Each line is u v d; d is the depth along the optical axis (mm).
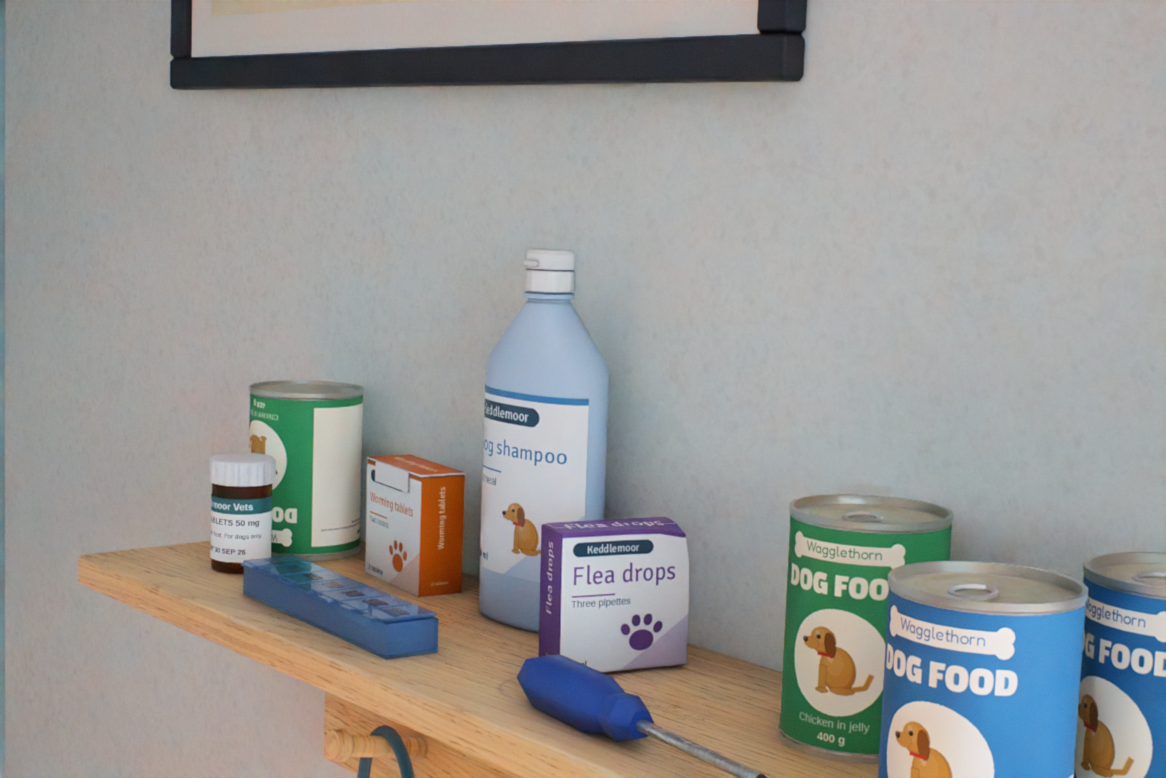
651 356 1076
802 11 966
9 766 1804
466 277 1207
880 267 943
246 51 1382
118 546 1603
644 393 1082
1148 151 822
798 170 982
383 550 1181
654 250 1070
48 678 1726
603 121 1098
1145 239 826
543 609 987
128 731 1606
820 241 973
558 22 1108
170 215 1505
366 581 1181
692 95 1040
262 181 1394
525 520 1063
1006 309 885
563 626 969
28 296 1719
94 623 1646
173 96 1492
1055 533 870
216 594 1132
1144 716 733
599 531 972
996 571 760
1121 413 839
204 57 1420
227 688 1471
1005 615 690
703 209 1038
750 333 1015
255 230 1405
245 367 1426
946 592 723
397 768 1263
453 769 1214
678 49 1021
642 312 1080
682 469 1061
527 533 1062
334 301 1327
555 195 1135
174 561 1218
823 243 971
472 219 1199
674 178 1054
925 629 703
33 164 1697
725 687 969
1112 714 742
